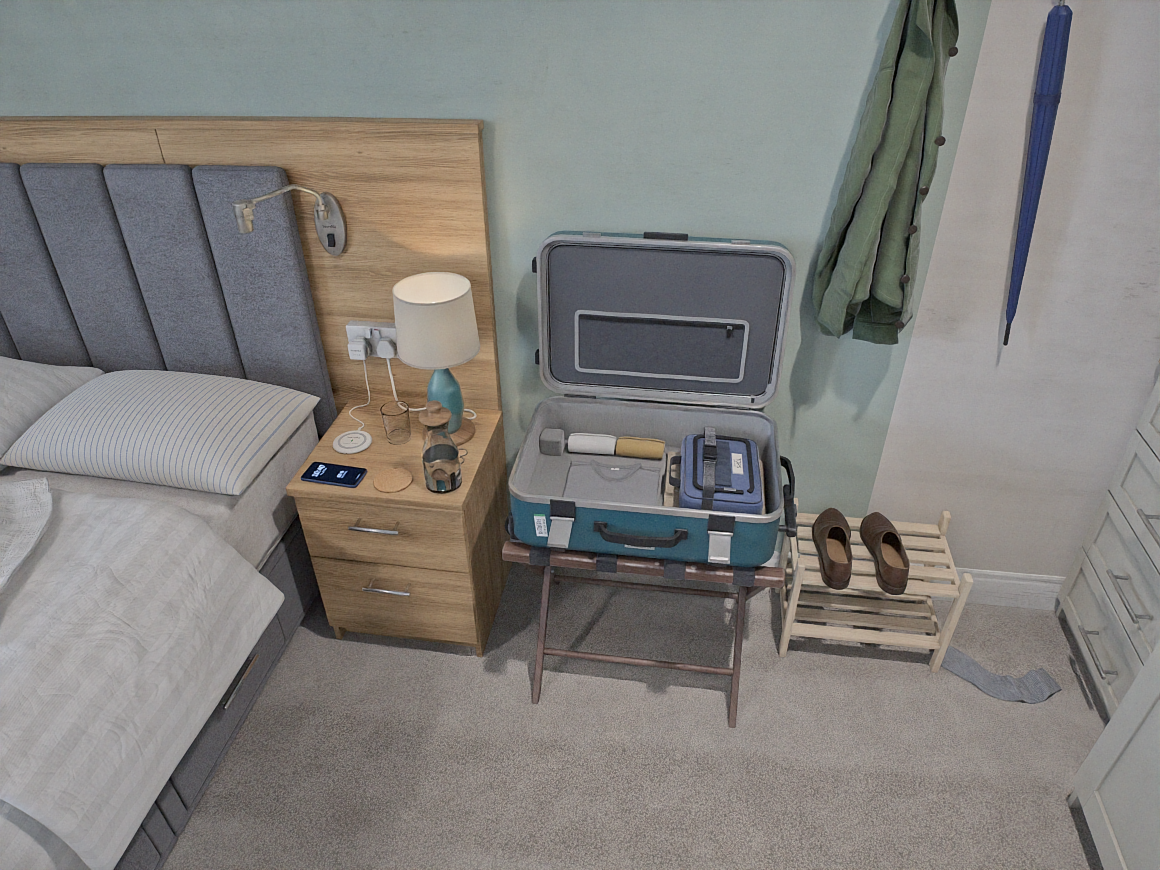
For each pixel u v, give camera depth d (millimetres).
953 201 1677
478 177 1773
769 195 1732
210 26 1703
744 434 1961
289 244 1892
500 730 1951
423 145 1750
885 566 1914
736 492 1714
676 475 1899
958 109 1574
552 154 1754
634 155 1728
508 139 1750
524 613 2271
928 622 2094
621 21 1580
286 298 1976
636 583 2224
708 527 1632
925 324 1843
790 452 2103
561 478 1925
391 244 1898
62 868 1197
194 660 1407
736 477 1762
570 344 1928
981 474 2050
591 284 1835
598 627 2226
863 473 2105
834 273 1678
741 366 1885
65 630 1284
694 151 1704
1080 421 1920
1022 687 2027
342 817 1763
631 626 2228
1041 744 1892
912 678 2065
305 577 2178
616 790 1816
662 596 2321
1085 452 1966
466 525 1873
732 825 1742
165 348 2122
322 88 1746
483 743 1921
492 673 2096
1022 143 1590
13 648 1242
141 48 1752
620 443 1975
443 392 1920
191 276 1981
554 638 2194
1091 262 1701
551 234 1825
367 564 1976
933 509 2136
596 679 2078
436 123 1707
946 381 1917
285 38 1695
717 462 1805
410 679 2081
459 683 2070
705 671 1978
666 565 1717
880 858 1673
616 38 1600
